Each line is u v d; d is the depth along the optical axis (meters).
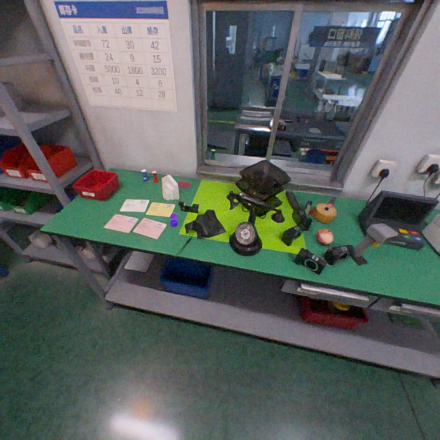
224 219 1.074
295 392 1.264
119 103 1.172
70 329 1.511
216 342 1.462
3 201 1.492
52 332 1.494
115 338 1.471
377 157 1.076
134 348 1.427
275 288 1.581
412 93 0.881
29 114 1.103
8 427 1.135
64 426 1.141
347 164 1.179
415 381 1.314
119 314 1.596
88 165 1.407
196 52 0.984
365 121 1.030
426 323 1.405
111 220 1.055
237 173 1.328
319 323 1.394
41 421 1.154
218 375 1.321
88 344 1.441
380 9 0.819
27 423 1.147
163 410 1.195
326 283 0.808
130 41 0.968
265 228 1.029
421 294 0.779
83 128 1.278
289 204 1.178
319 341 1.312
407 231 0.968
